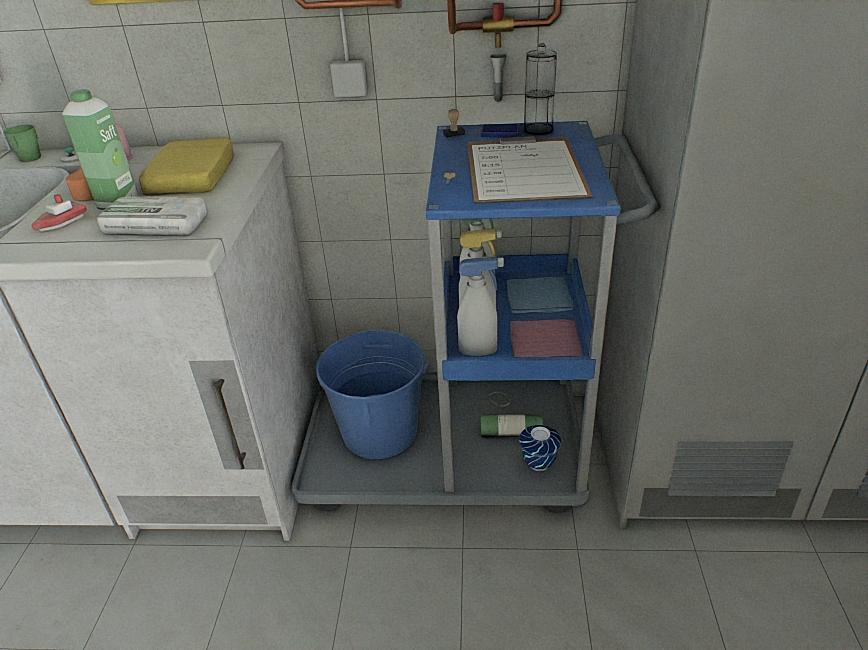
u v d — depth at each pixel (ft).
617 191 5.966
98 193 4.898
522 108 5.682
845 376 4.866
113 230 4.607
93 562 6.045
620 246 5.867
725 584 5.549
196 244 4.480
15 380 5.079
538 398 6.844
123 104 5.836
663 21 4.405
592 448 6.836
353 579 5.768
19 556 6.139
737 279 4.454
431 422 6.646
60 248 4.536
